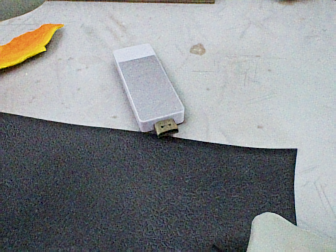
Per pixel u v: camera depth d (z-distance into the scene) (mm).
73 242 165
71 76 255
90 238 166
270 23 295
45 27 291
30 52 267
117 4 329
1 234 169
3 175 194
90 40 288
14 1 55
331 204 175
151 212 175
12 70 263
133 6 325
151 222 171
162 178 189
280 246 117
